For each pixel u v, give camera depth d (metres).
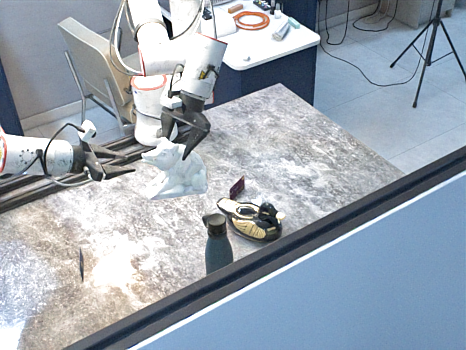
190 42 1.468
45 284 1.622
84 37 2.912
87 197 1.892
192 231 1.765
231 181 1.936
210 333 0.682
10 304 1.572
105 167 1.340
